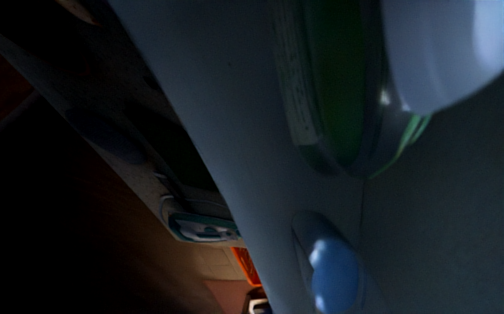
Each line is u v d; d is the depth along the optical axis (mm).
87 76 580
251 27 138
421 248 141
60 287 1350
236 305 1824
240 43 138
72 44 549
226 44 137
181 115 142
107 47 570
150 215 1256
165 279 1475
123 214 1227
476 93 93
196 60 136
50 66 568
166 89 137
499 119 85
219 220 765
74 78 578
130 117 607
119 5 125
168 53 132
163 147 643
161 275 1452
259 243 201
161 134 631
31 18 541
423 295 149
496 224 89
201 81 139
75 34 558
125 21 126
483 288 100
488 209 92
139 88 600
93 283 1376
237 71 142
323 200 204
